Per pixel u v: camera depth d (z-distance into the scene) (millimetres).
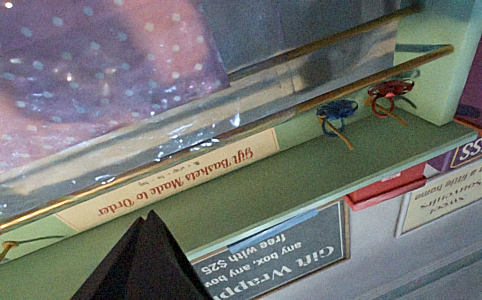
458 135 315
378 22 294
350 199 351
